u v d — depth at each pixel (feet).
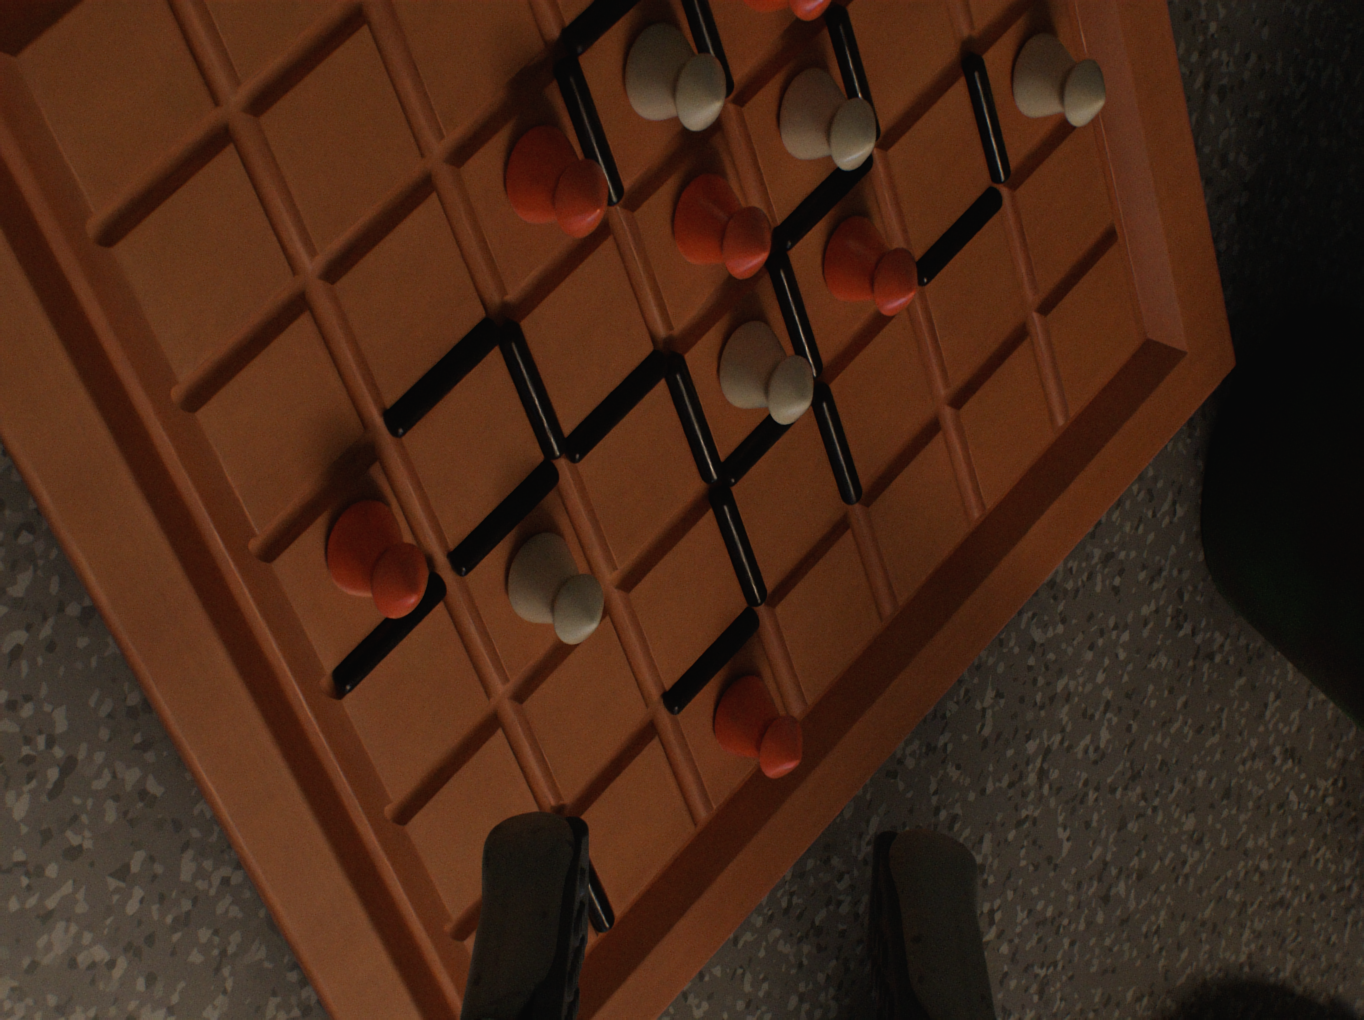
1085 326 1.733
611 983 1.620
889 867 0.904
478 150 1.343
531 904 0.873
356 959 1.461
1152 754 2.053
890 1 1.513
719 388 1.516
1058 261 1.692
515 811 1.510
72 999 1.405
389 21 1.288
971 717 1.876
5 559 1.293
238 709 1.349
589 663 1.514
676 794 1.601
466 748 1.476
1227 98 1.854
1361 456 1.832
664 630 1.548
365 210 1.306
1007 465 1.722
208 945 1.458
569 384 1.435
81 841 1.377
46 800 1.354
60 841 1.368
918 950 0.862
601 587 1.432
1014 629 1.878
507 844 0.901
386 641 1.394
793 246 1.512
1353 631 1.829
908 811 1.860
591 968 1.620
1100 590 1.936
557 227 1.394
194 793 1.418
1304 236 1.973
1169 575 1.991
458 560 1.414
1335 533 1.839
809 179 1.513
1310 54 1.906
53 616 1.322
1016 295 1.674
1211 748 2.109
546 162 1.342
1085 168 1.681
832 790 1.703
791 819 1.684
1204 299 1.814
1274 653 2.130
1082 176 1.682
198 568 1.315
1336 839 2.296
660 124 1.422
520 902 0.874
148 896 1.419
